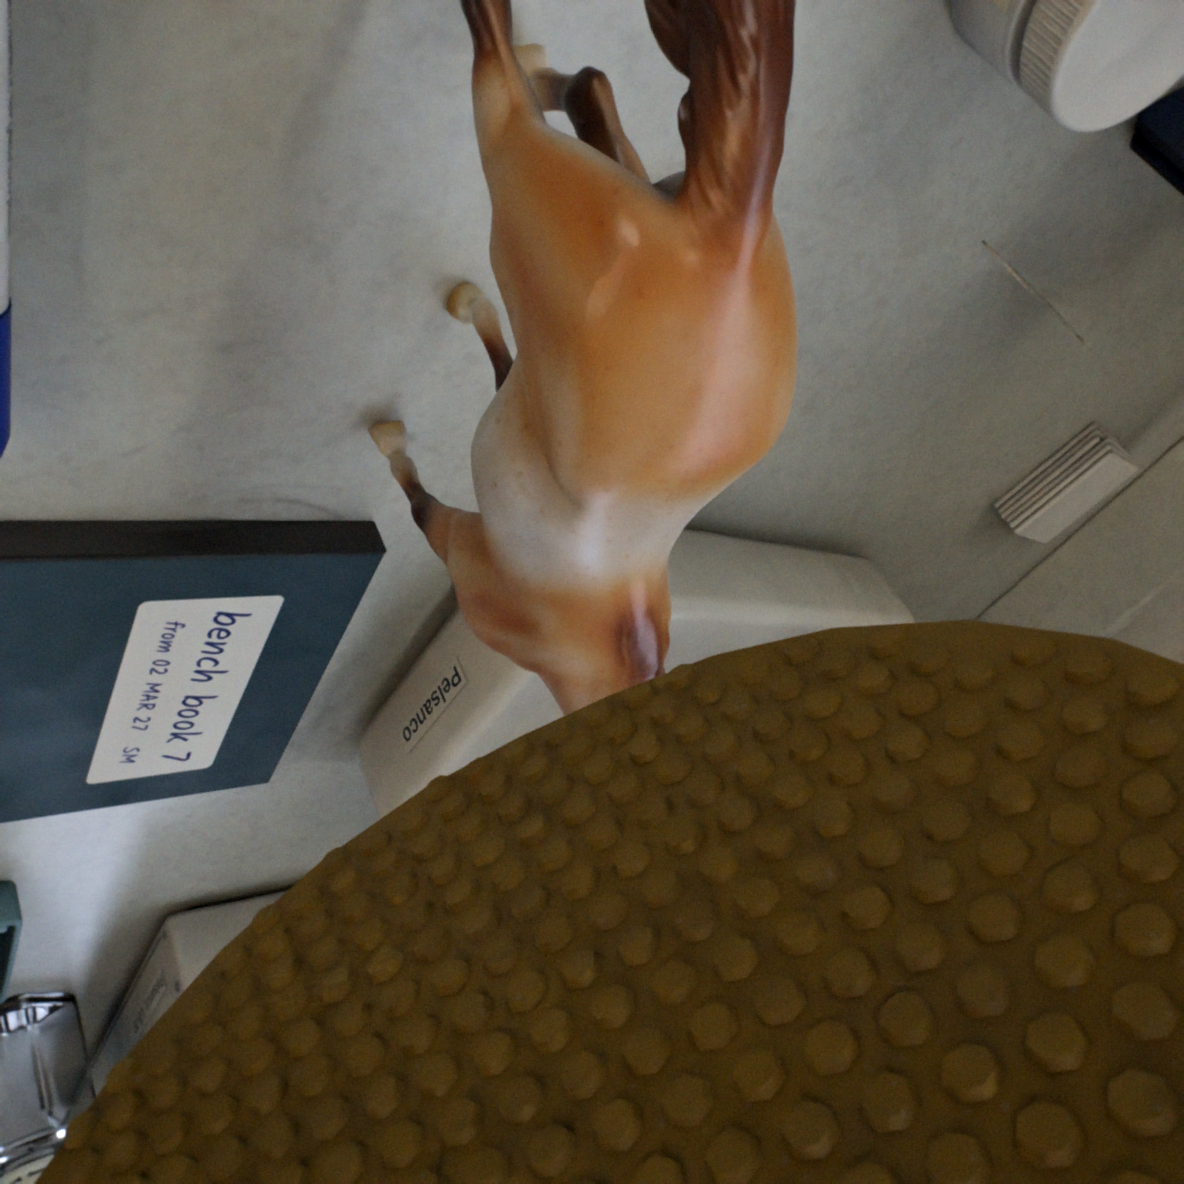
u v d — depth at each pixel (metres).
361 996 0.081
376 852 0.097
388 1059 0.074
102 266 0.256
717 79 0.165
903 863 0.066
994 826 0.065
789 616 0.454
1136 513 0.642
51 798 0.399
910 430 0.483
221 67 0.231
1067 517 0.588
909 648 0.084
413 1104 0.069
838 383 0.429
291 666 0.397
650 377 0.178
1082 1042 0.051
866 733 0.077
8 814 0.395
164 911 0.550
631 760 0.089
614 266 0.171
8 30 0.199
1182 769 0.061
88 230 0.247
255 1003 0.087
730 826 0.076
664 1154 0.057
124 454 0.304
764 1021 0.061
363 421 0.333
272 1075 0.079
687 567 0.423
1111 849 0.059
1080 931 0.056
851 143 0.329
